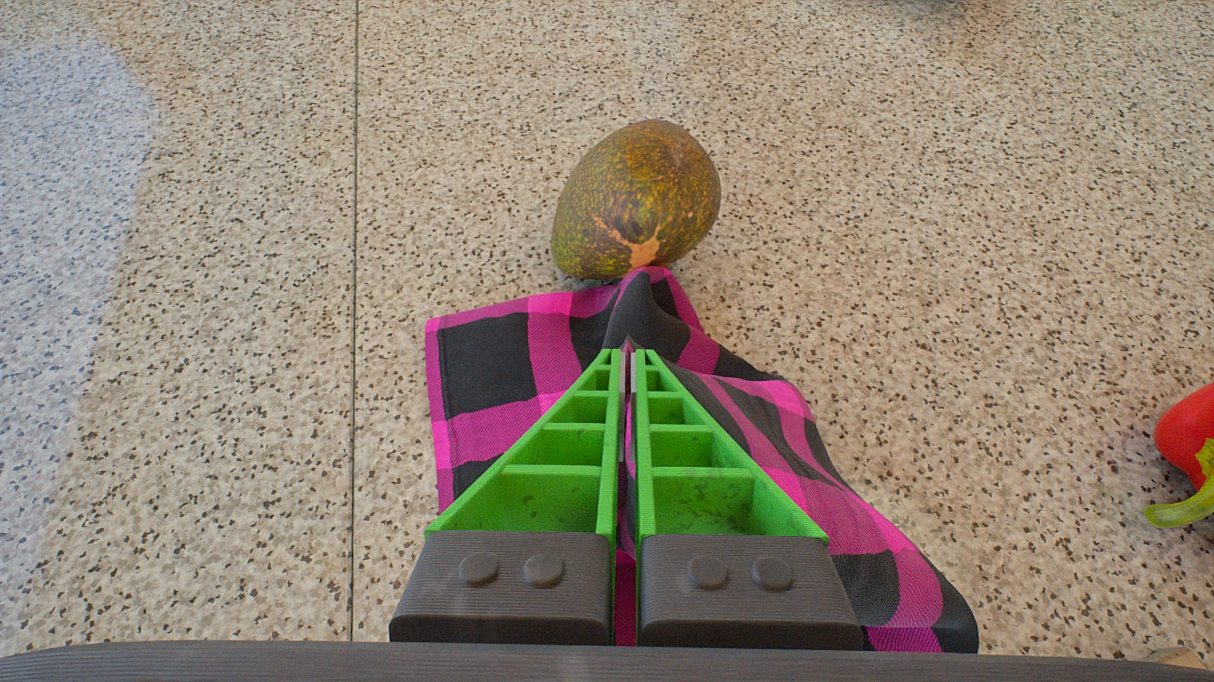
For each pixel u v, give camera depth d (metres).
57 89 0.409
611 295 0.307
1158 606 0.245
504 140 0.386
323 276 0.328
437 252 0.338
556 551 0.066
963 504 0.266
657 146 0.268
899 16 0.464
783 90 0.415
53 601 0.242
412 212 0.353
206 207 0.354
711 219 0.283
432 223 0.349
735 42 0.444
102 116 0.395
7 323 0.311
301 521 0.259
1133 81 0.424
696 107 0.405
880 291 0.326
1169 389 0.297
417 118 0.397
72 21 0.450
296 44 0.438
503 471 0.082
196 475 0.270
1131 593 0.247
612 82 0.418
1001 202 0.362
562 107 0.404
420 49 0.436
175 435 0.280
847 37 0.449
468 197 0.360
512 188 0.364
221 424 0.283
